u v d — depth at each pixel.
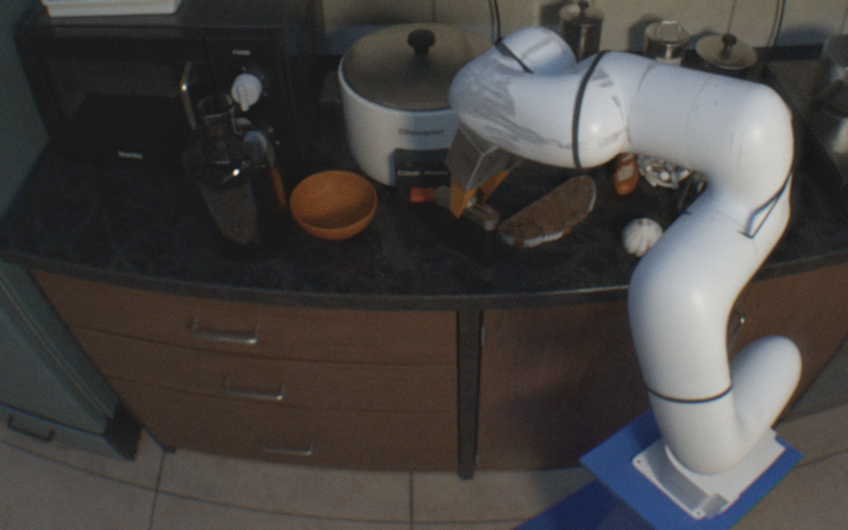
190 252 0.812
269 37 0.847
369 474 1.199
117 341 0.885
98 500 0.974
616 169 0.981
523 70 0.589
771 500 1.065
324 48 1.201
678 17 1.294
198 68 0.860
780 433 1.242
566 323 0.865
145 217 0.861
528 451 1.103
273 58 0.858
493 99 0.554
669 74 0.510
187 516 1.007
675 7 1.283
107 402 1.073
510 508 1.128
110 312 0.842
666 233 0.466
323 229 0.811
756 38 1.330
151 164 0.940
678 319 0.408
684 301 0.408
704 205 0.478
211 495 1.077
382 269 0.819
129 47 0.840
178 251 0.811
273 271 0.800
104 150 0.925
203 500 1.059
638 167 0.977
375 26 1.267
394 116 0.867
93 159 0.934
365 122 0.897
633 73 0.525
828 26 1.329
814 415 1.270
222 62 0.858
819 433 1.215
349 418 0.997
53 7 0.861
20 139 0.960
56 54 0.839
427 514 1.109
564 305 0.804
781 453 0.627
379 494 1.150
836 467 1.106
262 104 0.892
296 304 0.782
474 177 0.683
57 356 0.948
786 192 0.467
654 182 0.966
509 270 0.824
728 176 0.460
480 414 0.999
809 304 0.915
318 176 0.908
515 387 0.953
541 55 0.600
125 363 0.922
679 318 0.408
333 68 1.251
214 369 0.914
